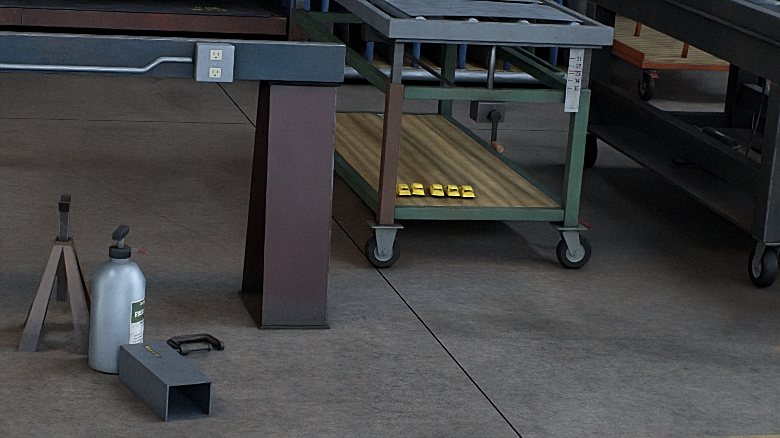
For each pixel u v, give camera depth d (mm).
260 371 5498
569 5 10376
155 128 8569
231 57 5676
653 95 10321
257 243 6160
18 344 5570
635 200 7911
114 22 9547
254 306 6071
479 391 5472
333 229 7096
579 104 6645
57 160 7832
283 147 5829
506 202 6782
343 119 7985
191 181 7655
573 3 10313
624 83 10618
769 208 6614
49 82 9414
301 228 5875
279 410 5200
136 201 7280
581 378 5651
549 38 6488
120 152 8057
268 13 9749
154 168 7823
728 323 6308
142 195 7376
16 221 6874
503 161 7430
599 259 6966
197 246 6732
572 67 6590
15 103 8867
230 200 7403
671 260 7028
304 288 5901
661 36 10843
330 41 7334
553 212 6729
